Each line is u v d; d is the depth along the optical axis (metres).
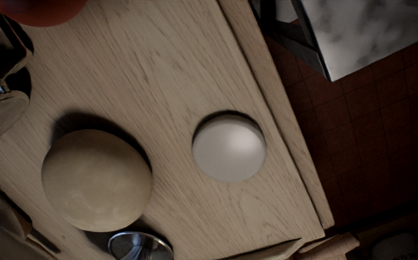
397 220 1.253
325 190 1.315
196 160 0.240
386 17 0.223
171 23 0.190
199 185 0.274
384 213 1.389
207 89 0.217
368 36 0.234
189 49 0.200
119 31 0.195
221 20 0.188
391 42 0.234
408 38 0.230
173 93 0.220
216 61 0.204
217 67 0.206
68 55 0.207
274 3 0.690
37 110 0.237
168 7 0.184
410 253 1.151
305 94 1.049
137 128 0.241
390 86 1.003
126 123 0.239
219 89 0.216
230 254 0.336
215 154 0.235
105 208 0.211
